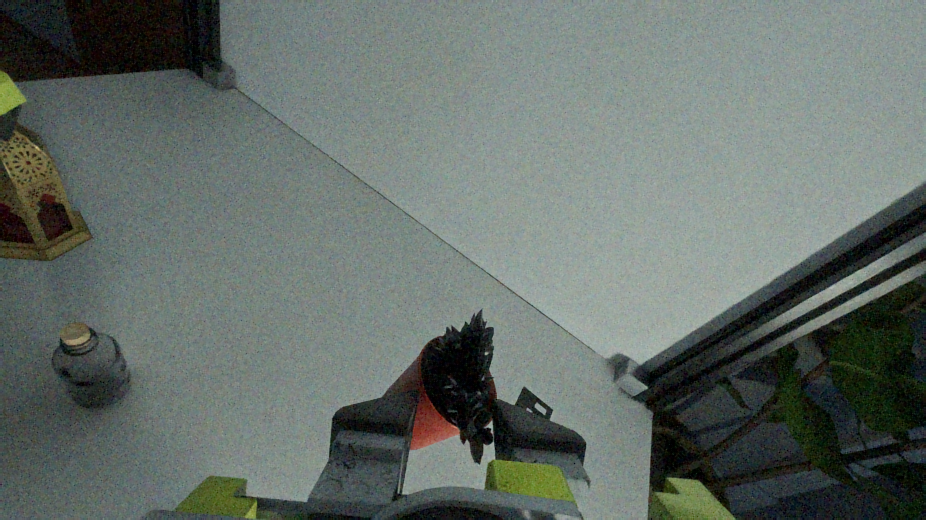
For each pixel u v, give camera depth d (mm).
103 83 583
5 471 278
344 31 560
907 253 365
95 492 290
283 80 659
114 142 517
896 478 834
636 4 395
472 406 172
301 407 391
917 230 358
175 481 313
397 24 519
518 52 468
